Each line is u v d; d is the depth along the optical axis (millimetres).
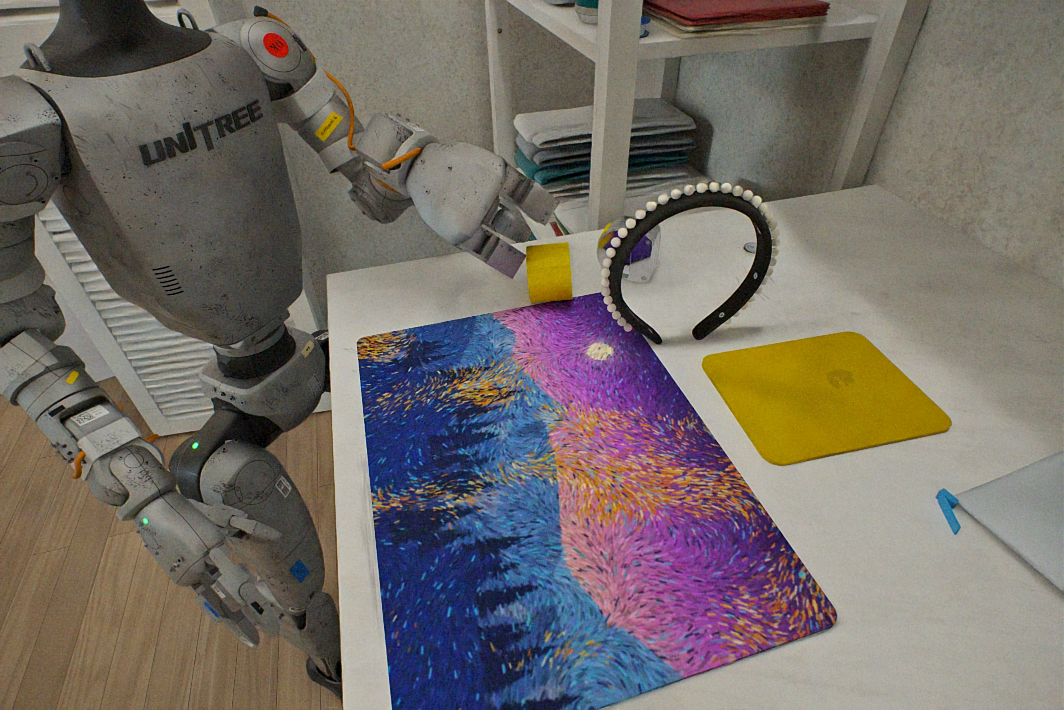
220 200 560
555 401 477
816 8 668
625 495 405
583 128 1070
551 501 403
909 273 621
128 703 1135
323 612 947
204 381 722
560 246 557
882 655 326
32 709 1130
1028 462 428
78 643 1225
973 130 651
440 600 350
